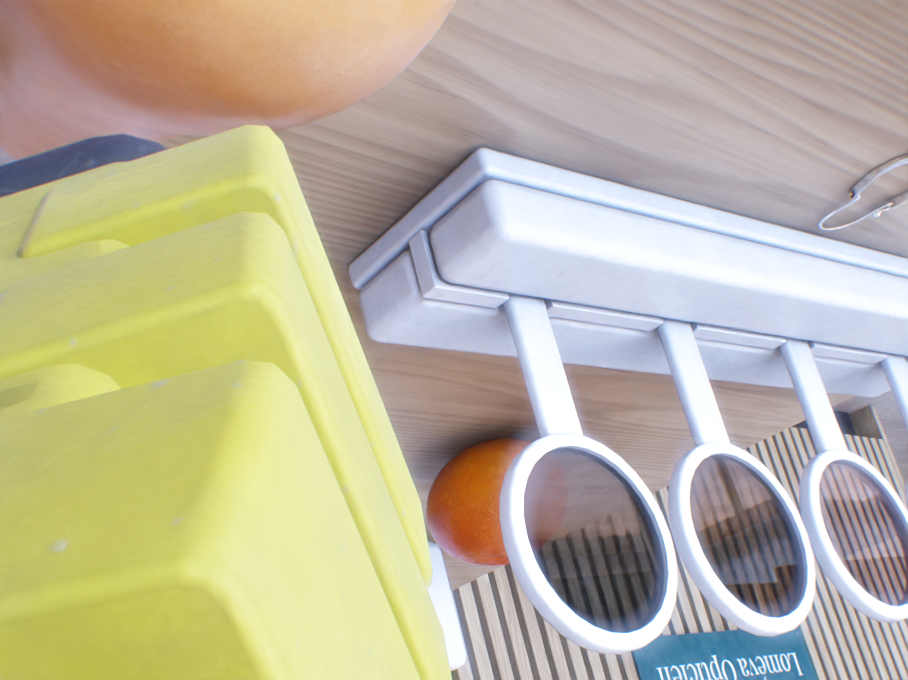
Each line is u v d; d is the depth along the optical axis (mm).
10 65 176
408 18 150
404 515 58
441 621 599
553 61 271
